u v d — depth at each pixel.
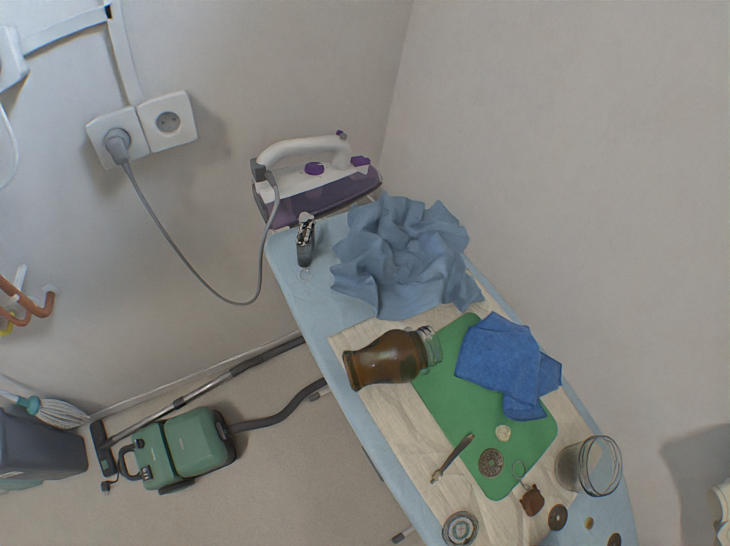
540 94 0.267
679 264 0.184
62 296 0.400
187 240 0.527
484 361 0.338
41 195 0.257
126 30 0.192
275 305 0.933
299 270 0.401
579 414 0.305
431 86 0.418
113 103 0.254
